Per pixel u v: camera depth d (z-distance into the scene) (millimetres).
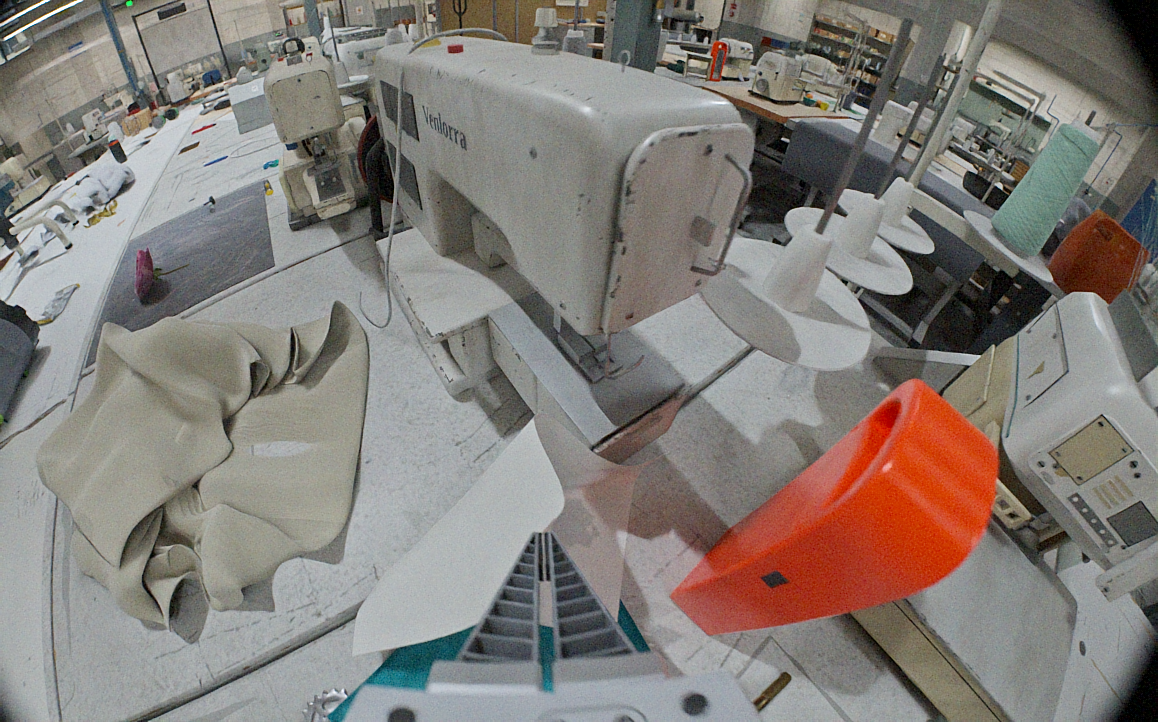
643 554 326
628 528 342
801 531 141
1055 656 140
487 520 248
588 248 168
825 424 420
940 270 2265
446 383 409
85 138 2134
